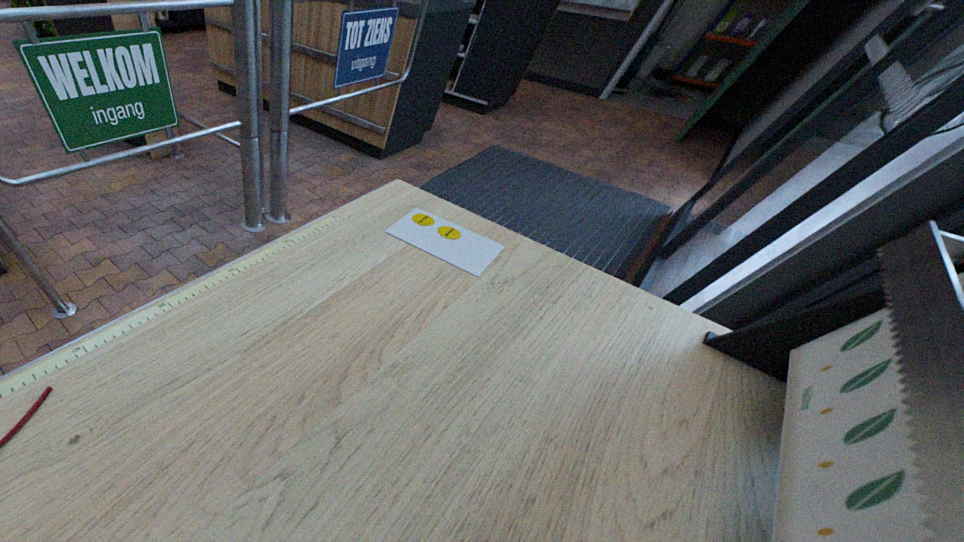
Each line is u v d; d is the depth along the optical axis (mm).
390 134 2557
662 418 308
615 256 2054
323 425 286
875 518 177
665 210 2448
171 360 319
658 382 333
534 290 410
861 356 250
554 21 4037
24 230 1918
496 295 401
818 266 940
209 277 394
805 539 195
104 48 1087
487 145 3037
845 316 292
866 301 280
